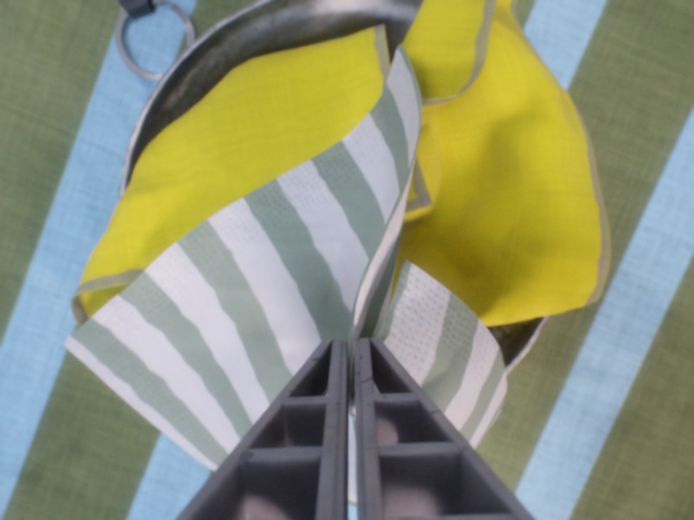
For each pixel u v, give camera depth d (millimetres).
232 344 206
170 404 225
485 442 261
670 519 264
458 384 145
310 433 98
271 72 218
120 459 262
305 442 98
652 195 250
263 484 82
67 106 247
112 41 244
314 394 113
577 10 243
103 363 219
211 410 220
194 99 228
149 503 264
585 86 246
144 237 207
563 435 260
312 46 222
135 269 204
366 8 223
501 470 262
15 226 252
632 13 243
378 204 197
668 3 242
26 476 263
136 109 247
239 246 203
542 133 215
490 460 262
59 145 249
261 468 81
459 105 230
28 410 260
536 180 213
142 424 260
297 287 201
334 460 79
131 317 209
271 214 203
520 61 212
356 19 225
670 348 256
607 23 243
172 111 226
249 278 202
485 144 233
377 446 83
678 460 261
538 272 206
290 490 83
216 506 75
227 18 213
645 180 249
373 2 221
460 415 149
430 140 219
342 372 108
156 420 229
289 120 215
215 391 216
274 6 217
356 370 109
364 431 86
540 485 263
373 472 76
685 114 247
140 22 244
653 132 247
